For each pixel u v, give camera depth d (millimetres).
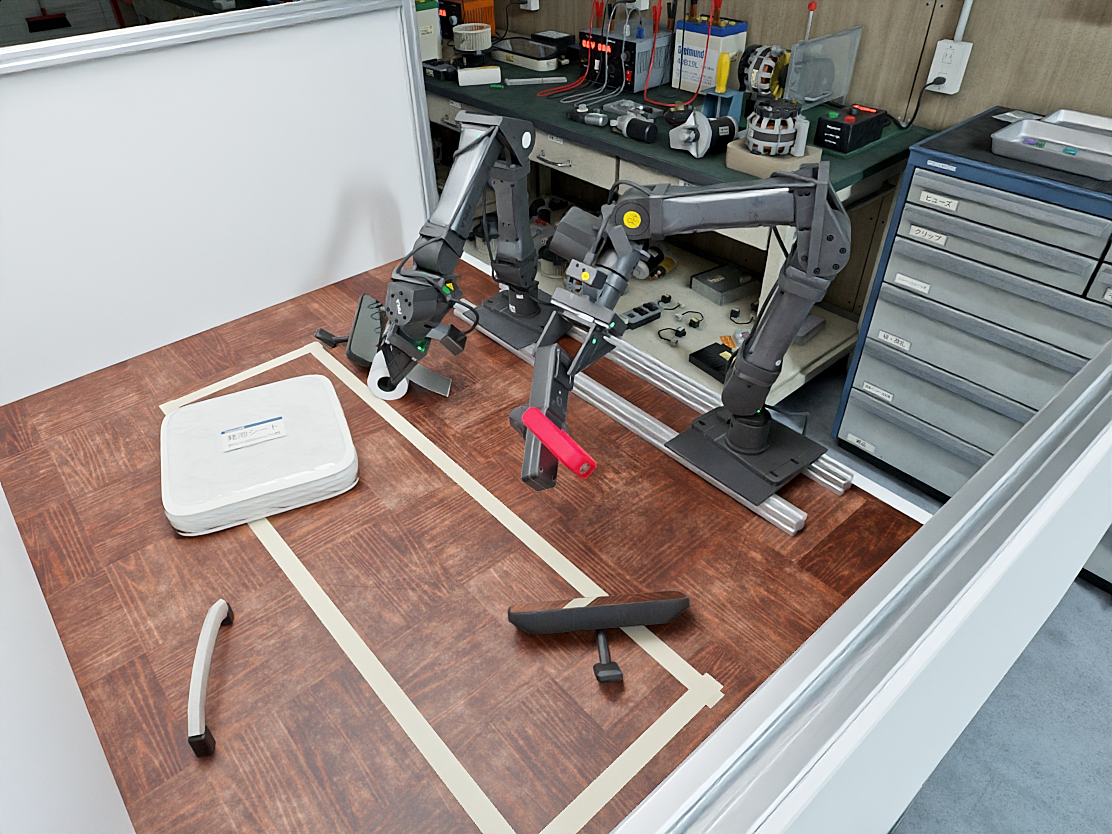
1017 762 1526
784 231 1791
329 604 1020
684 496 1166
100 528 1144
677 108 2152
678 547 1084
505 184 1327
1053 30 1783
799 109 1762
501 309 1544
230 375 1461
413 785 823
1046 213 1532
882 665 273
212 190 1472
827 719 257
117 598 1037
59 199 1307
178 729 881
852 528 1105
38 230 1308
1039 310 1647
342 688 919
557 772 830
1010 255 1645
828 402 2490
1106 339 1569
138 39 1254
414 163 1744
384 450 1272
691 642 958
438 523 1134
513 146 1240
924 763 615
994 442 1860
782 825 230
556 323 1068
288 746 862
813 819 266
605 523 1126
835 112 1932
